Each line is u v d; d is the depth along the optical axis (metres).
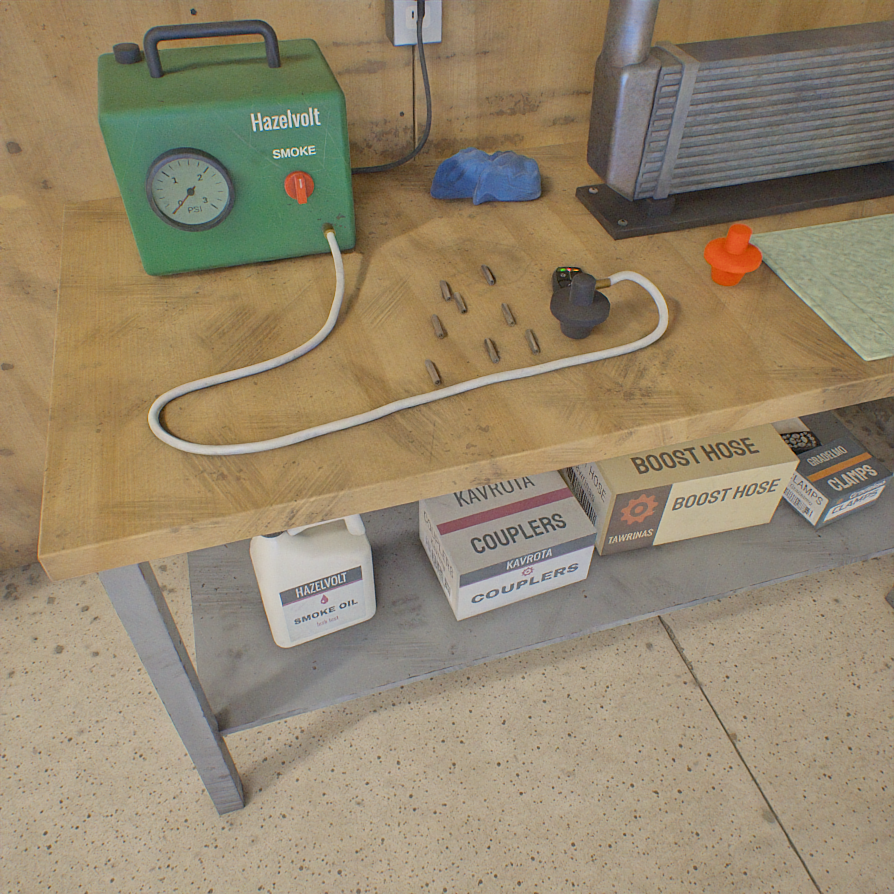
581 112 1.372
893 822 1.377
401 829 1.351
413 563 1.457
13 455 1.516
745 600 1.696
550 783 1.410
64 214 1.132
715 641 1.622
